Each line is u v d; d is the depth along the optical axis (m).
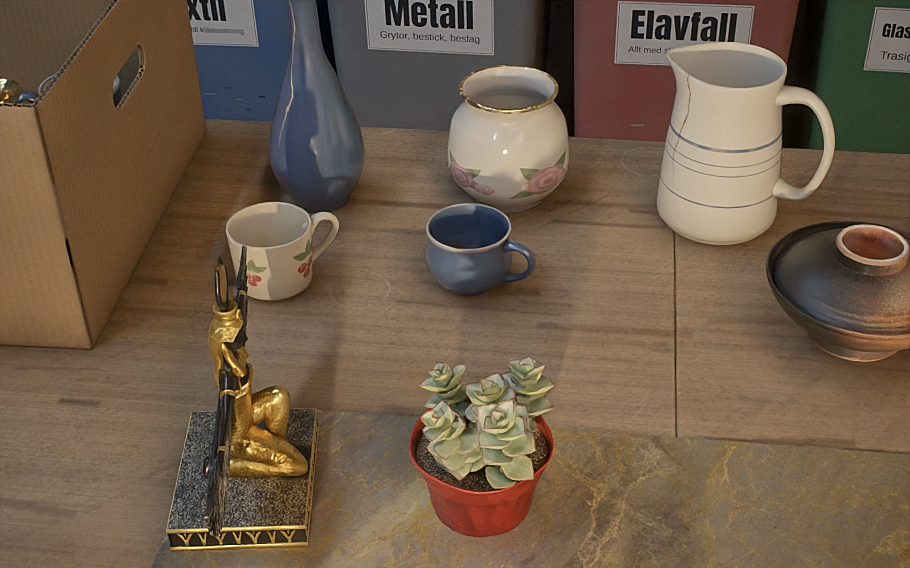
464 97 1.230
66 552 0.927
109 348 1.119
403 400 1.058
